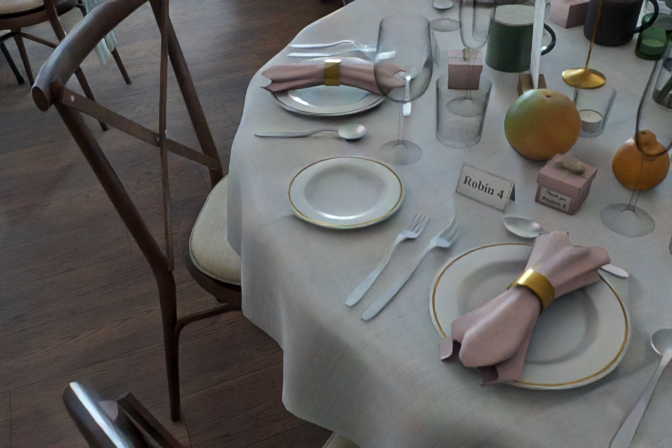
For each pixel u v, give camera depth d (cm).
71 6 231.3
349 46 122.4
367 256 78.1
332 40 124.8
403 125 100.4
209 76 278.1
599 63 113.7
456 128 99.2
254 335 167.2
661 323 68.5
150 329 170.0
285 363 80.1
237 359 161.5
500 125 99.5
